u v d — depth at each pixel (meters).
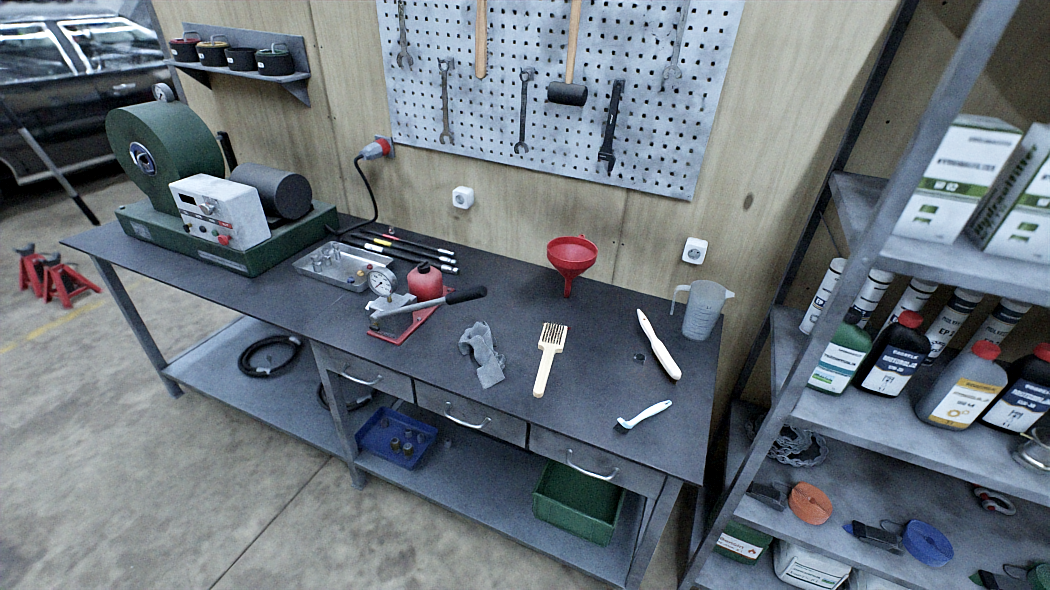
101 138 3.945
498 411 1.186
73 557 1.657
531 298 1.583
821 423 1.061
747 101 1.215
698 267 1.513
